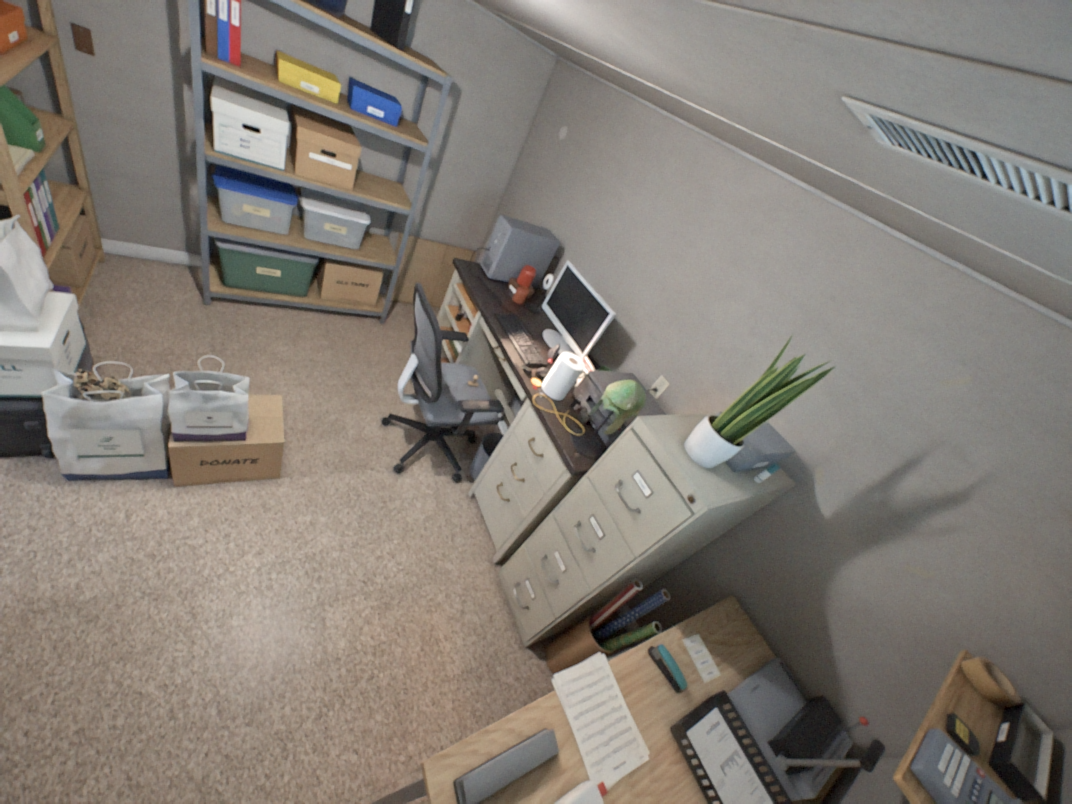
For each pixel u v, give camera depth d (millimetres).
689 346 2010
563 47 2008
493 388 3002
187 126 2375
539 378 2051
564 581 1755
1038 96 256
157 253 2766
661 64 928
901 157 562
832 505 1519
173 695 1391
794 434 1626
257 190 2463
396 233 3336
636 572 1622
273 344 2706
